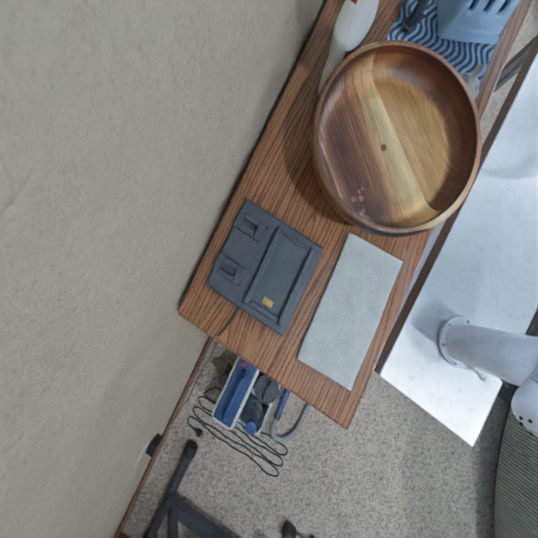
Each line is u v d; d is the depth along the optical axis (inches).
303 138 20.55
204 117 12.39
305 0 18.35
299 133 20.58
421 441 49.19
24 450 10.52
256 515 48.43
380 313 19.21
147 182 10.44
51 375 10.06
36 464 11.81
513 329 26.50
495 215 27.28
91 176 7.76
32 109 5.58
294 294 18.66
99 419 16.39
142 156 9.49
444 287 26.81
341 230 20.06
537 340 18.07
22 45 4.96
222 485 48.80
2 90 4.97
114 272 11.00
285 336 19.55
